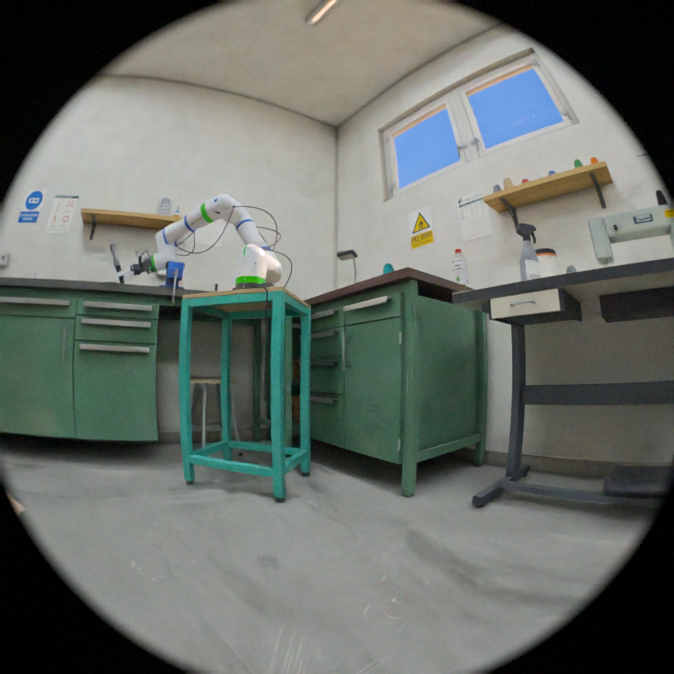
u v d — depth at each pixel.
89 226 1.594
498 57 1.298
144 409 1.350
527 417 1.359
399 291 1.294
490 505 0.996
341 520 0.981
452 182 1.763
